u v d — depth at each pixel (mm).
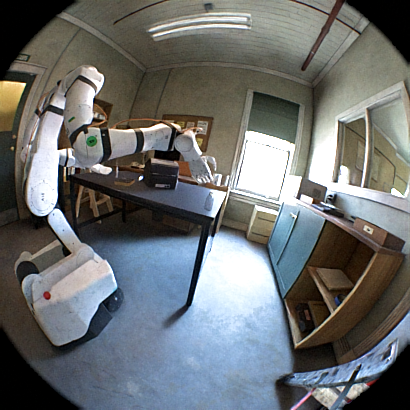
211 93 2076
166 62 1898
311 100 1696
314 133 1759
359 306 301
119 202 2034
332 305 407
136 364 311
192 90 2121
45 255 339
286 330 651
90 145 238
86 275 443
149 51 1453
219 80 1980
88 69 171
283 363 382
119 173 1318
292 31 596
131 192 740
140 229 1721
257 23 671
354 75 483
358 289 295
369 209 623
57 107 213
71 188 845
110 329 453
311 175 1808
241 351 515
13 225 485
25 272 157
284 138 1977
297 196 1297
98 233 1318
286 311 835
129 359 324
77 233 981
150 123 2421
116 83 1673
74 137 209
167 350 464
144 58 1661
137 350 401
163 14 564
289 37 735
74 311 285
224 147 2260
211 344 559
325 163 1425
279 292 1077
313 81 1450
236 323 739
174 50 1507
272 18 494
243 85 1924
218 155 2309
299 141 1939
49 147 247
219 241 1921
